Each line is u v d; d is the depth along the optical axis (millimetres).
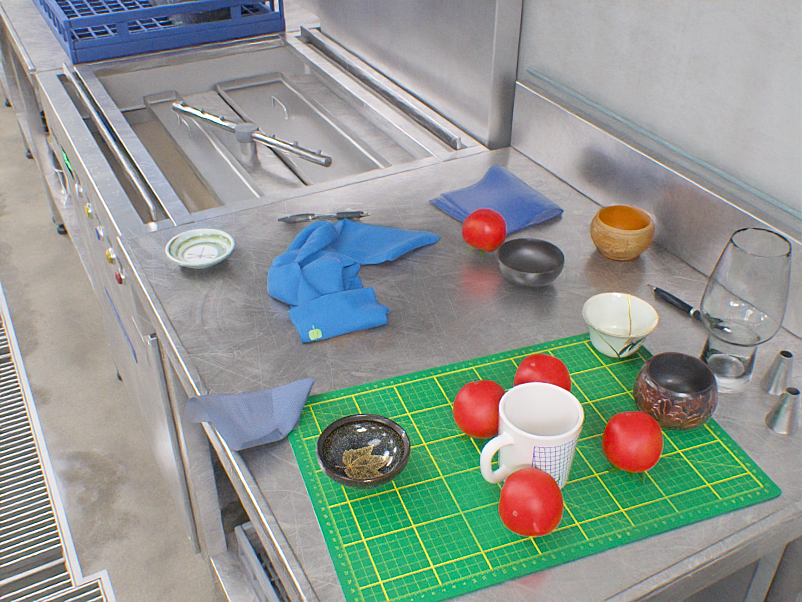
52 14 1963
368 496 851
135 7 2164
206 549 1592
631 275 1184
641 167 1237
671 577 768
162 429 1601
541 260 1189
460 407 881
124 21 1865
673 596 786
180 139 1777
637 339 988
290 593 790
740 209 1095
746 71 1054
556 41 1365
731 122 1096
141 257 1218
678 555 797
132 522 1968
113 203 1352
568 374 929
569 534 813
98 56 1876
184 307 1119
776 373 971
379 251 1225
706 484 865
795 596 1058
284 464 890
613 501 846
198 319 1097
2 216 3127
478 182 1383
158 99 1935
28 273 2818
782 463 893
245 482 859
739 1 1035
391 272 1188
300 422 938
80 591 1828
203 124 1810
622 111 1273
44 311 2643
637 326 1039
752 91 1054
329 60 1959
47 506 2007
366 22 1825
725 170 1127
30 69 1815
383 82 1717
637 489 859
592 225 1212
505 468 847
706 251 1168
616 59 1253
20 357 2458
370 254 1220
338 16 1943
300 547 803
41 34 2024
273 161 1689
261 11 2137
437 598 755
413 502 845
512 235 1271
